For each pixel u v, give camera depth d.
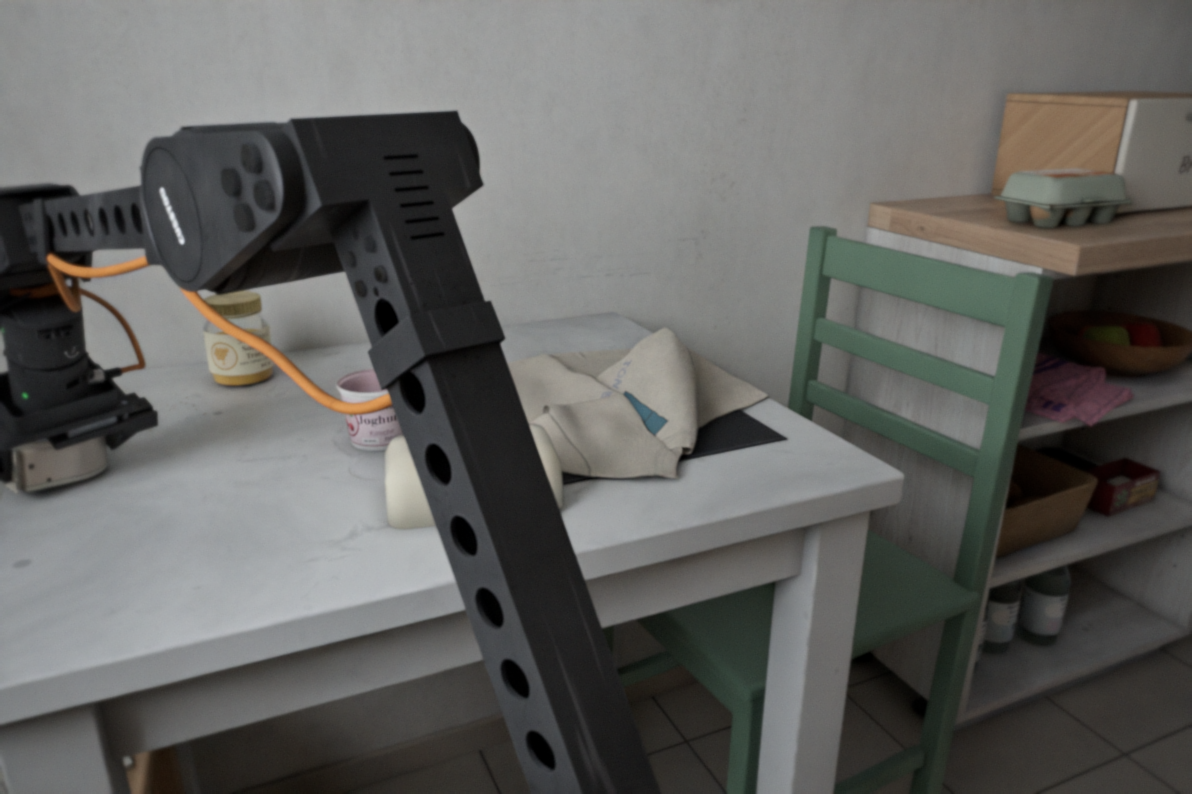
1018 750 1.519
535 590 0.309
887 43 1.398
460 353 0.311
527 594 0.306
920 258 1.167
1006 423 1.080
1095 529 1.552
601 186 1.278
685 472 0.826
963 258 1.319
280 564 0.675
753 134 1.353
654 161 1.299
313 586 0.647
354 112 1.107
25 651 0.576
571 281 1.308
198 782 1.327
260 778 1.369
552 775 0.313
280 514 0.749
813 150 1.408
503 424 0.316
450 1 1.111
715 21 1.266
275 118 1.072
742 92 1.321
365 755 1.426
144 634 0.593
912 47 1.421
